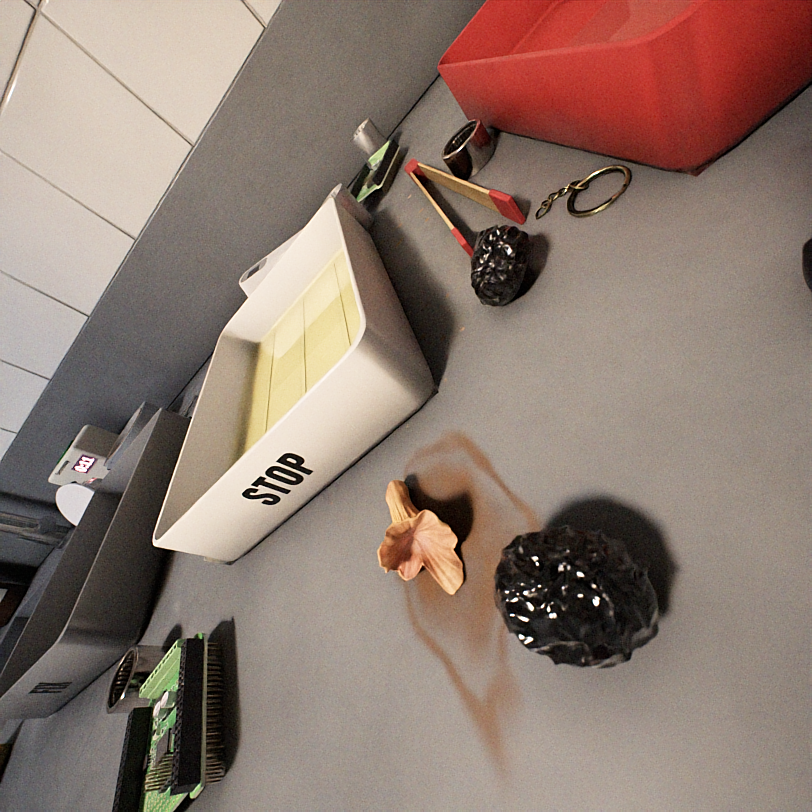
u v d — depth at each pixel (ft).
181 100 1.366
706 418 0.298
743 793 0.204
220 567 0.761
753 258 0.331
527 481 0.380
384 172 1.174
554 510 0.347
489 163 0.784
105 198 1.506
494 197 0.602
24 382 1.936
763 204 0.347
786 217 0.328
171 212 1.543
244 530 0.642
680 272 0.372
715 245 0.361
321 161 1.540
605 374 0.376
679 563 0.268
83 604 0.813
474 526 0.395
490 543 0.374
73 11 1.178
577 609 0.233
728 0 0.304
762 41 0.328
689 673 0.239
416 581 0.414
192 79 1.337
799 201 0.327
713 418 0.295
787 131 0.365
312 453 0.552
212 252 1.676
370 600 0.448
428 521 0.383
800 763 0.196
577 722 0.265
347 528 0.541
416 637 0.383
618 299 0.407
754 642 0.226
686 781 0.219
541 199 0.594
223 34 1.281
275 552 0.644
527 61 0.510
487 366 0.500
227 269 1.738
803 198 0.326
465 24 1.360
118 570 0.900
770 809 0.196
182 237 1.611
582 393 0.384
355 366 0.464
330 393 0.484
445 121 1.125
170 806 0.468
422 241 0.831
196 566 0.845
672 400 0.322
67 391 1.964
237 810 0.437
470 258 0.658
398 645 0.393
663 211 0.421
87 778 0.728
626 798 0.232
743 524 0.254
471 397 0.493
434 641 0.368
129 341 1.860
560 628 0.233
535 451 0.390
